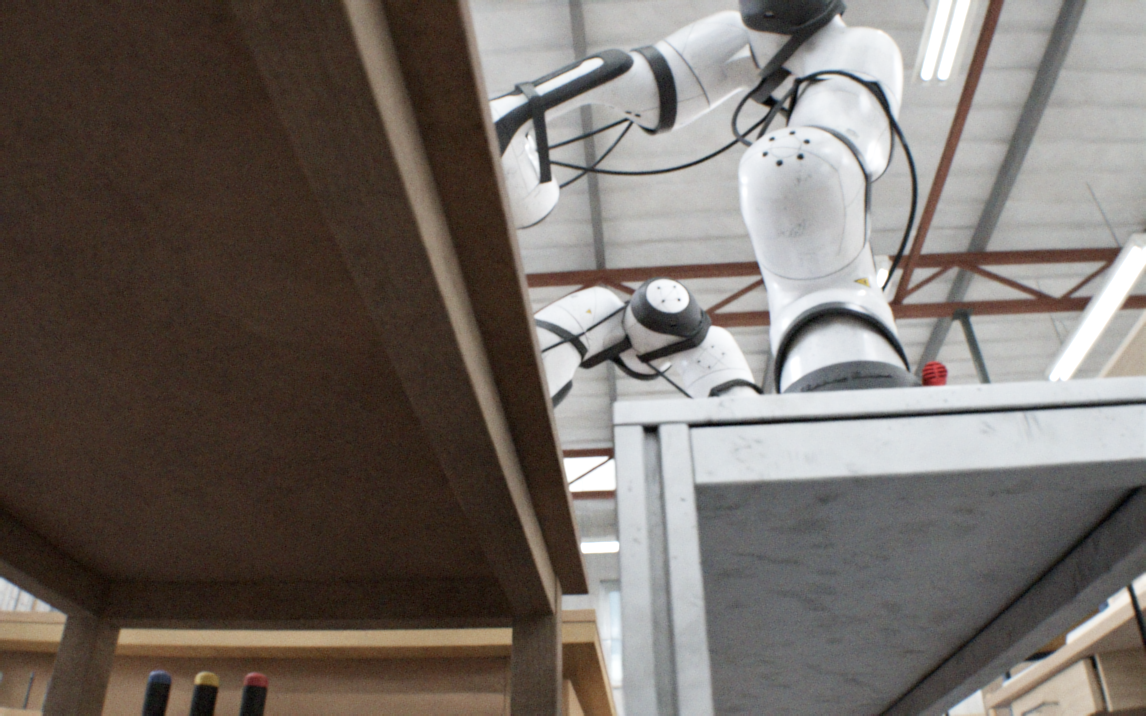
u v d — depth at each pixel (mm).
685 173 4253
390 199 396
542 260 4810
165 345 577
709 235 4644
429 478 754
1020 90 3766
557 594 951
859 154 781
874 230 4642
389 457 720
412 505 802
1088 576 610
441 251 459
